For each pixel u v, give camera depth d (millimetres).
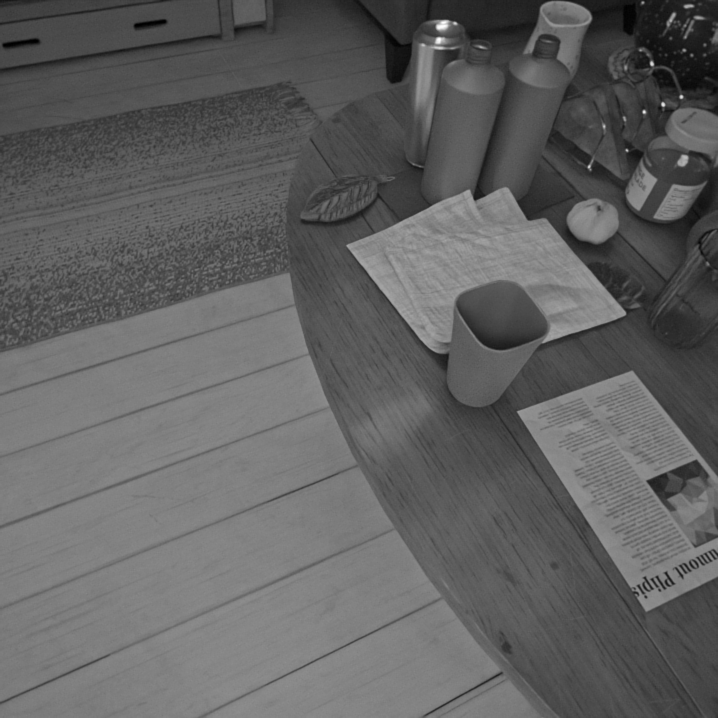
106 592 1131
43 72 2093
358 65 2246
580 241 666
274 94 2090
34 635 1082
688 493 499
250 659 1082
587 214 637
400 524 476
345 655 1095
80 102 2006
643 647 429
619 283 630
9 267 1564
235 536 1207
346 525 1234
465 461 505
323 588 1160
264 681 1063
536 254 646
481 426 525
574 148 745
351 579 1173
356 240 647
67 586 1133
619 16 2604
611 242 668
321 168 713
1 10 1911
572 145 768
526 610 439
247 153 1896
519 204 691
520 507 484
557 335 575
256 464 1299
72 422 1330
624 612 442
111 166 1818
